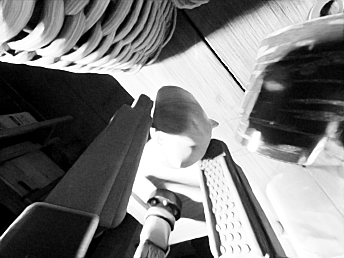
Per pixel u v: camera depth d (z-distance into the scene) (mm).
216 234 62
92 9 55
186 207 542
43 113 1513
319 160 165
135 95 199
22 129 1002
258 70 109
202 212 528
